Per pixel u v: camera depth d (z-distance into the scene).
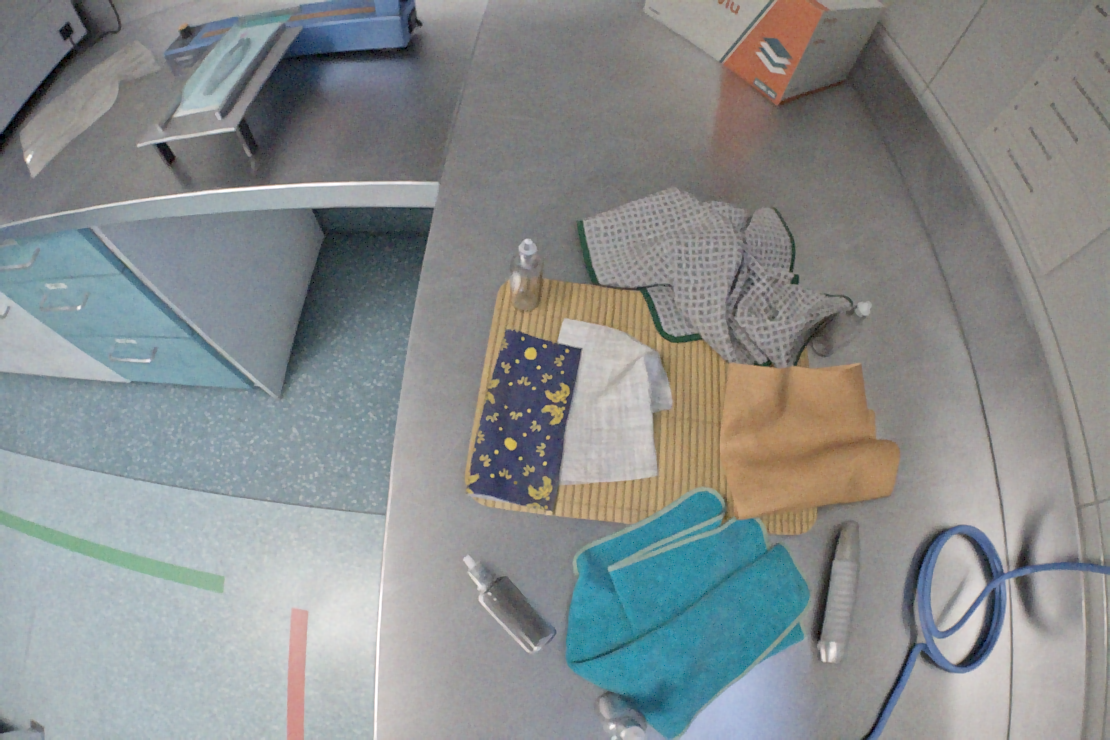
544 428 0.387
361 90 0.554
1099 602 0.257
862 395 0.410
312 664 1.050
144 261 0.691
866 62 0.624
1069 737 0.228
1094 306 0.299
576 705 0.323
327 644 1.075
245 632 1.056
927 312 0.491
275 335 1.258
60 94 0.577
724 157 0.548
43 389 1.223
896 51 0.559
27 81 0.531
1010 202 0.399
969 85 0.430
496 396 0.398
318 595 1.120
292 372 1.340
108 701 0.895
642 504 0.381
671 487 0.388
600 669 0.312
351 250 1.513
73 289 0.679
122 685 0.926
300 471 1.237
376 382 1.351
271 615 1.084
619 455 0.392
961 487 0.410
